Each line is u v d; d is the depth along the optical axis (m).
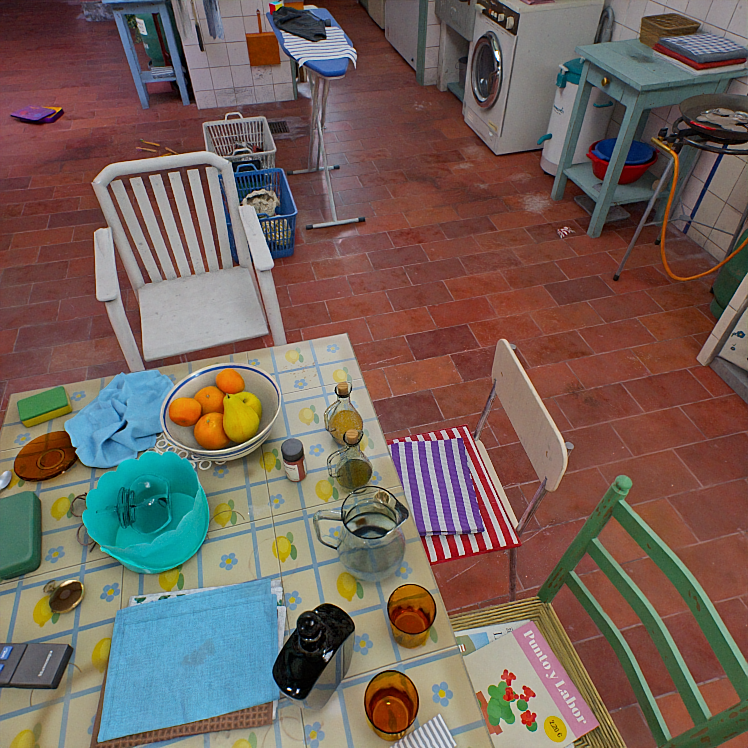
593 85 3.119
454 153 3.843
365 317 2.636
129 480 1.041
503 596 1.711
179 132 4.106
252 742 0.817
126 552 0.916
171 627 0.913
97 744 0.808
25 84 4.746
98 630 0.928
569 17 3.285
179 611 0.931
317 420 1.233
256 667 0.870
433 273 2.878
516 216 3.261
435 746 0.805
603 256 2.966
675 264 2.907
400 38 5.087
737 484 1.984
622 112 3.402
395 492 1.103
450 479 1.418
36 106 4.289
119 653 0.888
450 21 4.069
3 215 3.293
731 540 1.837
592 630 1.641
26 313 2.672
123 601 0.960
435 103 4.464
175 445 1.189
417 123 4.199
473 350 2.472
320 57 2.551
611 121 3.510
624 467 2.034
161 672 0.867
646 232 3.122
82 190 3.503
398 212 3.307
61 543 1.036
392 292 2.769
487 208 3.327
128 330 1.767
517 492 1.963
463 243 3.070
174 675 0.864
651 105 2.612
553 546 1.822
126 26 4.159
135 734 0.817
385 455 1.165
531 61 3.400
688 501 1.937
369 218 3.262
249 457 1.165
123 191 1.950
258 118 3.628
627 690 1.535
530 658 1.171
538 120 3.680
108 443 1.187
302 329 2.580
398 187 3.518
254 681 0.856
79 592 0.958
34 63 5.105
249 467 1.147
